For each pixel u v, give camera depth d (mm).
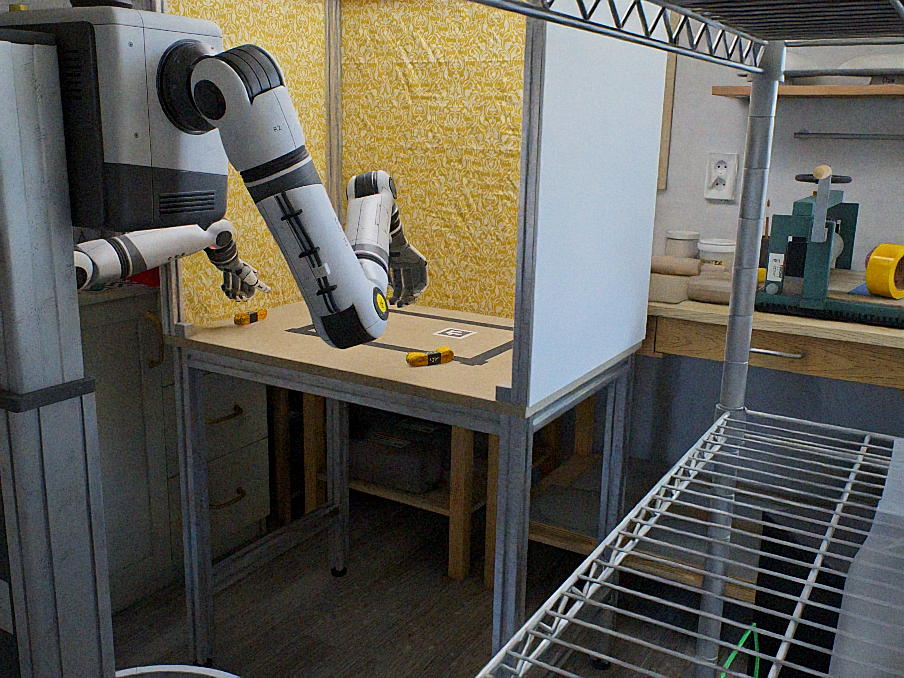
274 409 2673
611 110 1555
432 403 1542
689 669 2083
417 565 2537
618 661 498
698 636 526
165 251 1635
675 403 2755
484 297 2101
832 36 798
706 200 2586
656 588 2442
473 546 2658
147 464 2246
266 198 1097
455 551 2447
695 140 2569
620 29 523
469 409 1503
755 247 900
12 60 1003
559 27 1327
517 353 1422
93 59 1039
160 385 2239
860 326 1818
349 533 2724
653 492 728
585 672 2061
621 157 1631
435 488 2581
